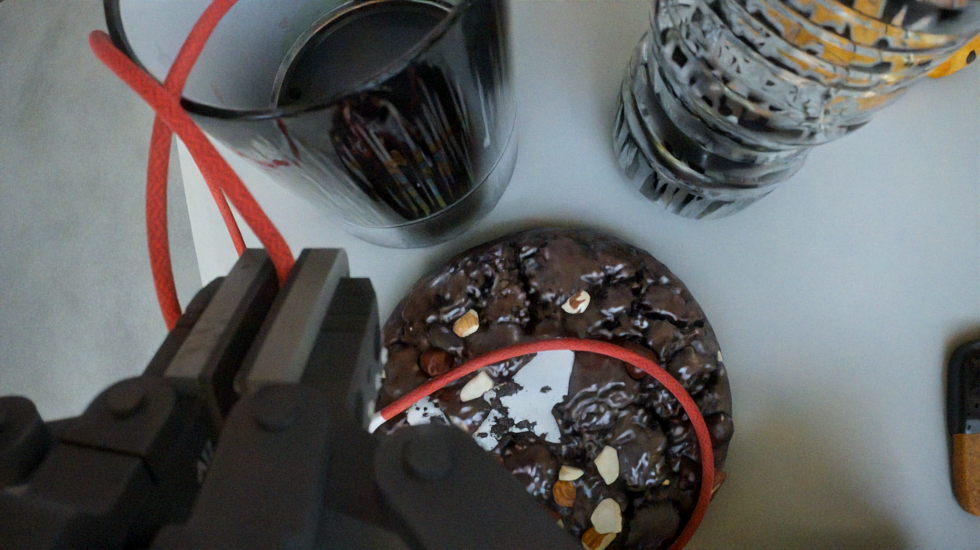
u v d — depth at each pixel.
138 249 1.009
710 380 0.196
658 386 0.190
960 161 0.210
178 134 0.093
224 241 0.224
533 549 0.057
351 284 0.106
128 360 0.984
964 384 0.191
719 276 0.211
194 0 0.135
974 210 0.207
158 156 0.095
